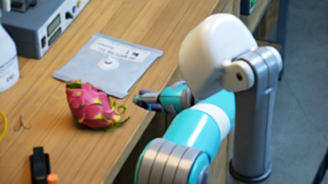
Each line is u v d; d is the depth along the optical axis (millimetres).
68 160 1705
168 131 1264
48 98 1857
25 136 1761
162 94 1543
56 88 1883
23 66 1947
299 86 3353
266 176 1108
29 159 1700
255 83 1019
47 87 1886
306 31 3644
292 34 3627
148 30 2054
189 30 2052
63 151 1725
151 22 2080
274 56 1027
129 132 1769
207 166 1222
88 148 1732
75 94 1727
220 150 2601
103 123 1754
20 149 1731
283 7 3194
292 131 3148
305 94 3315
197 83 1063
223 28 1052
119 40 2012
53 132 1770
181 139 1235
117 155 1715
